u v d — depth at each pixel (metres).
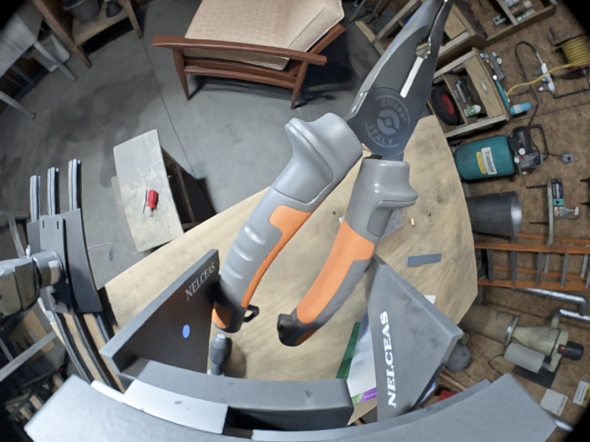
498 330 1.292
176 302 0.058
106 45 0.730
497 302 1.781
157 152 0.534
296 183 0.069
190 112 0.994
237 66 0.775
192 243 0.307
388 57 0.053
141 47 0.837
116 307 0.262
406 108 0.061
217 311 0.095
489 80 0.777
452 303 0.521
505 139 0.947
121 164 0.497
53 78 0.586
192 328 0.066
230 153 1.075
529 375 0.721
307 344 0.369
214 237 0.317
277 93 1.139
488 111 0.918
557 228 0.835
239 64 0.771
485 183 1.536
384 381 0.062
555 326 0.699
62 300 0.194
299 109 1.183
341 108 1.270
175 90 0.954
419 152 0.448
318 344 0.376
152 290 0.285
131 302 0.272
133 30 0.787
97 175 0.833
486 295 1.961
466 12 0.600
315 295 0.099
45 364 0.569
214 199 1.058
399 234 0.427
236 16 0.631
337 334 0.388
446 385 1.394
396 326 0.062
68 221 0.211
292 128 0.062
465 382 1.263
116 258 0.887
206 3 0.572
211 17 0.589
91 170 0.816
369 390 0.429
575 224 0.627
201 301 0.078
